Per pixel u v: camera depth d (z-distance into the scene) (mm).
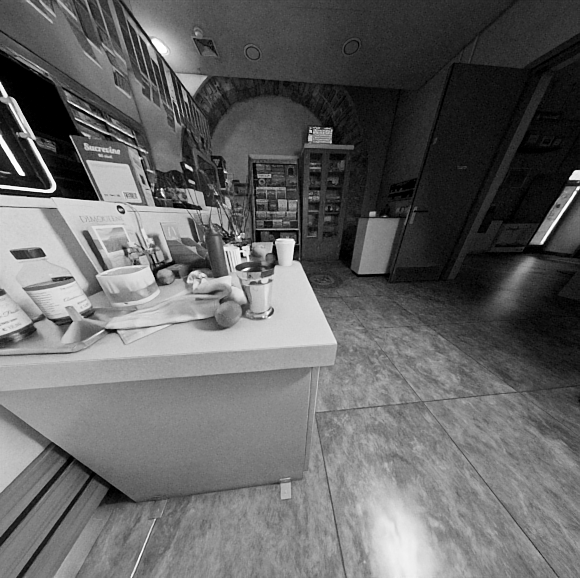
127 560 467
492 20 1778
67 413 326
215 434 412
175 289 488
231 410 373
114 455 412
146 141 2698
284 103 3070
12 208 345
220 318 297
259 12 1711
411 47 2063
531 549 483
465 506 554
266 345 277
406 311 1692
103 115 2061
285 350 277
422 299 1937
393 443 708
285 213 3485
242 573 450
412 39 1970
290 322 337
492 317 1593
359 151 3104
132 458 427
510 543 492
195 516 535
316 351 285
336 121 2962
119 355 257
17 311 275
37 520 356
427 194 1916
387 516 536
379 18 1761
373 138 3427
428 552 478
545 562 465
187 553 477
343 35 1927
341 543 491
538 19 1486
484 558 470
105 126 2107
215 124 3103
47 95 669
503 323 1504
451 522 525
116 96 2229
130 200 691
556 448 693
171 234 663
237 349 269
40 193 425
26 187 402
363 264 2539
